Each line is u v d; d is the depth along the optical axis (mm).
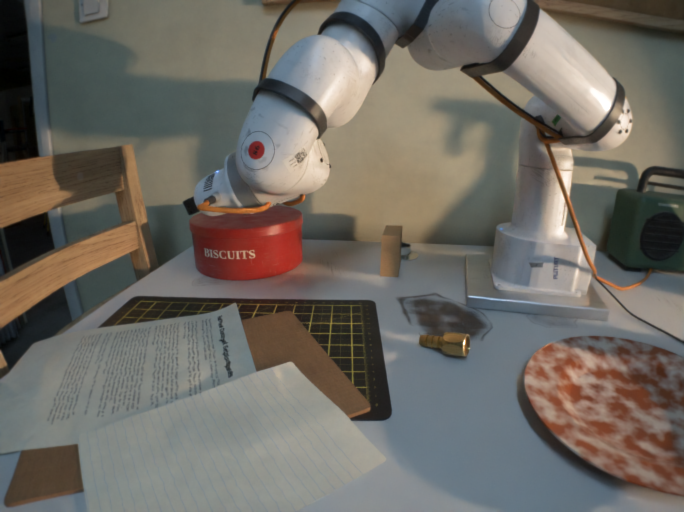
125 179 617
